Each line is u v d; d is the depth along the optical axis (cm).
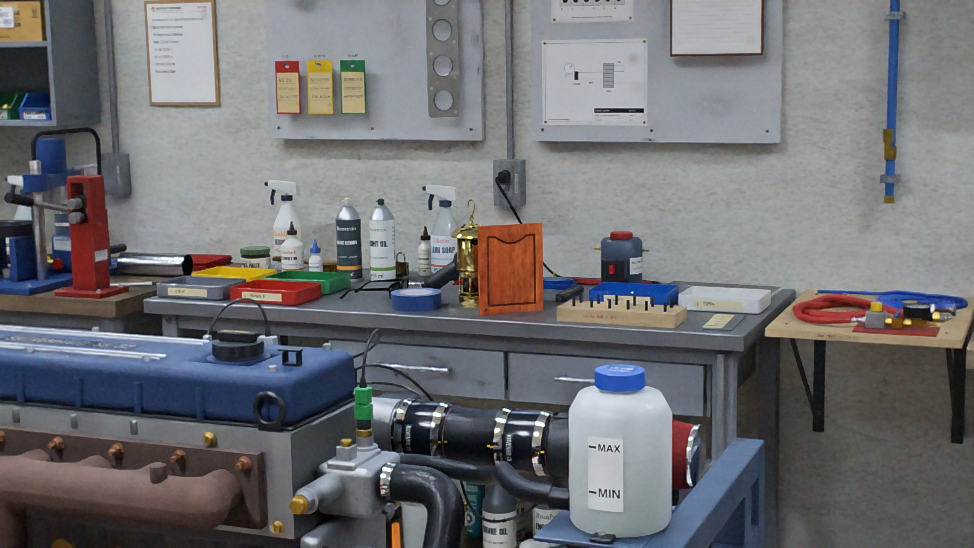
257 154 405.1
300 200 402.2
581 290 350.8
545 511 360.3
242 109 404.7
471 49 371.8
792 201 350.4
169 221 419.8
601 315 312.4
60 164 378.1
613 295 331.7
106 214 364.9
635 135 358.7
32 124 407.1
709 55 344.9
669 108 354.4
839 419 354.2
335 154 395.8
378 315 329.2
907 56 335.1
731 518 179.1
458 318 321.8
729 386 303.4
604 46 358.1
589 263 372.6
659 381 309.4
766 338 349.3
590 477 151.8
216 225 413.9
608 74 358.8
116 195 425.5
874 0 336.0
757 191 353.2
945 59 332.1
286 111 391.7
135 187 422.5
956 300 329.2
